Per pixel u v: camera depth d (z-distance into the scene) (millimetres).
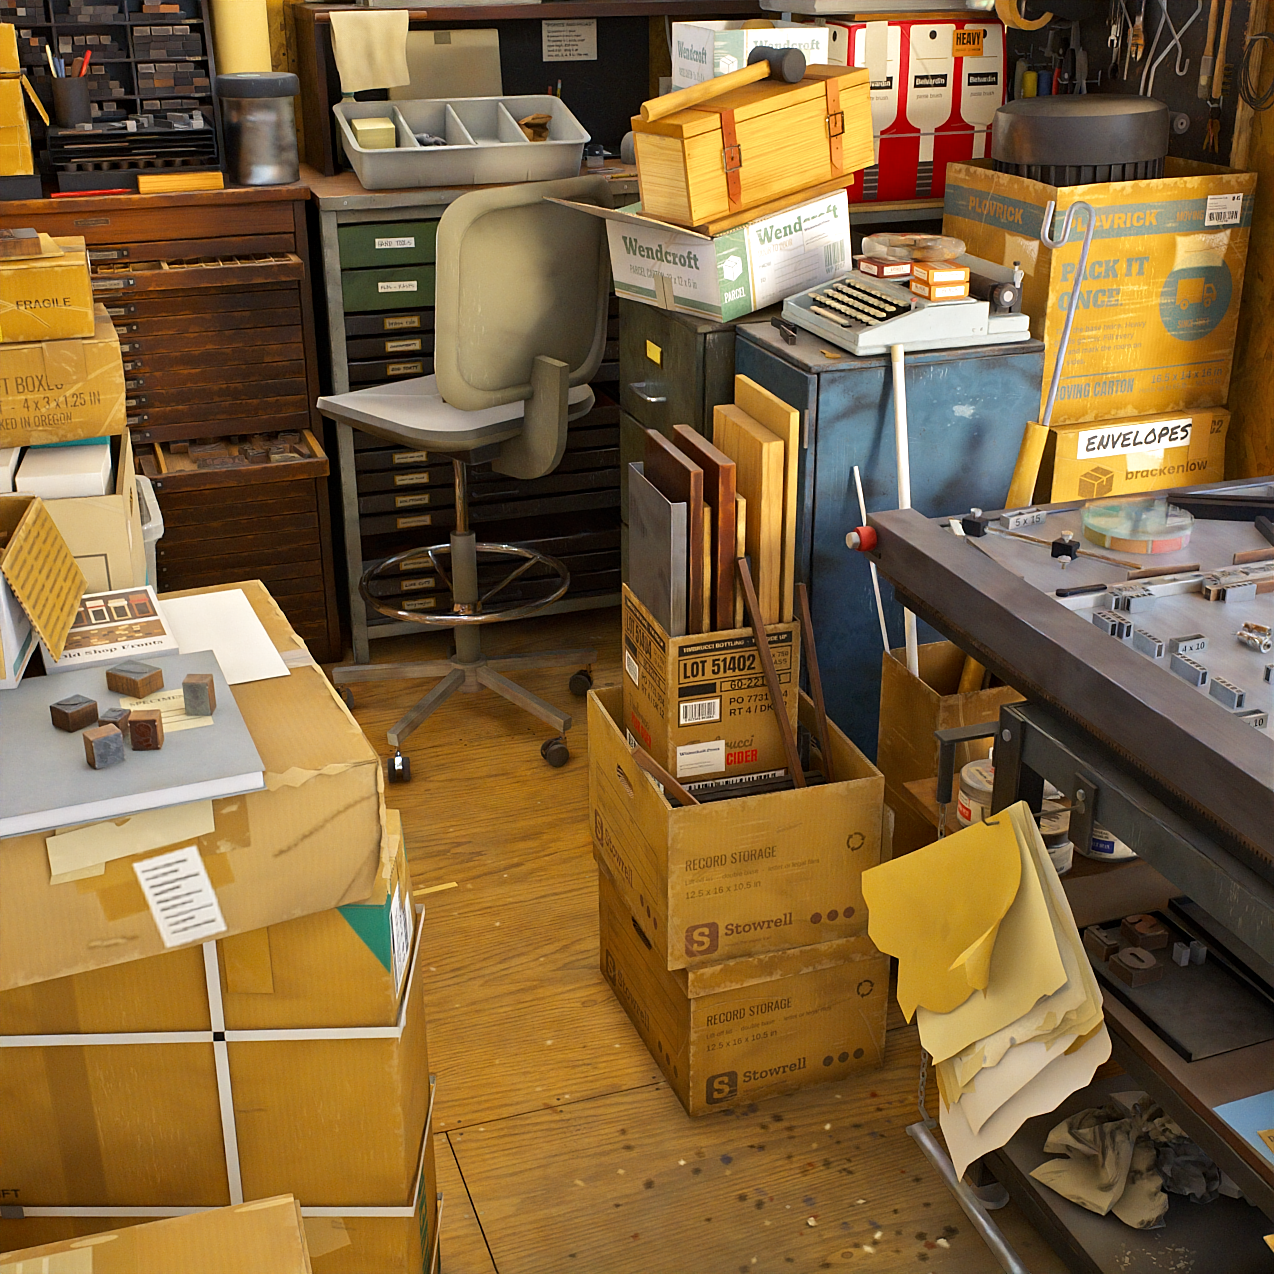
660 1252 2219
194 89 3682
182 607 2009
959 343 2627
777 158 2803
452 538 3519
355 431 3779
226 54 3737
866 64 3248
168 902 1611
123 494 2053
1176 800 1778
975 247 2995
